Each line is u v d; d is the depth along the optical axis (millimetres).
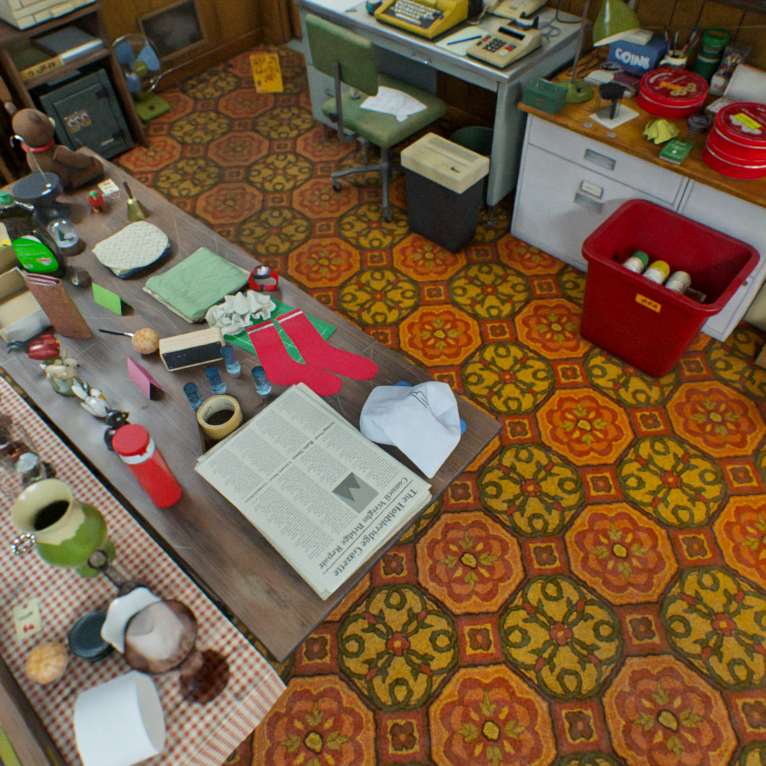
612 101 2289
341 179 3286
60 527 1110
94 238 1901
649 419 2325
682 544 2031
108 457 1429
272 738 1735
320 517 1295
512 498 2149
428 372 2492
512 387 2434
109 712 990
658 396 2386
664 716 1736
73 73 3136
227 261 1807
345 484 1339
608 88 2312
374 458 1376
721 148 2095
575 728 1726
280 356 1588
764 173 2110
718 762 1667
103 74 3165
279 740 1731
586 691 1780
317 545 1259
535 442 2281
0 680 1073
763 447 2238
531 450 2261
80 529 1146
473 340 2585
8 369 1598
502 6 2707
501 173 2799
